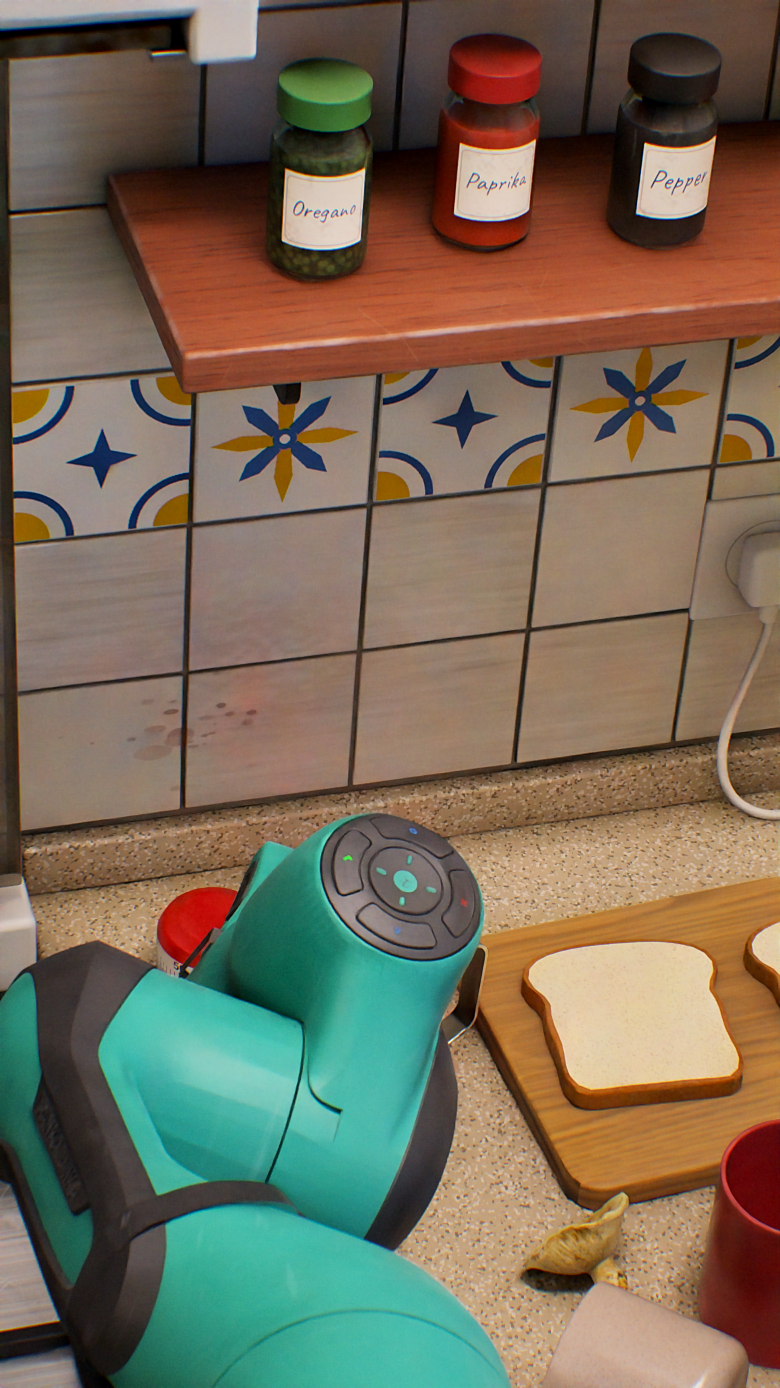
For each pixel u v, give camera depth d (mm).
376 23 1548
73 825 1815
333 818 1851
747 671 1864
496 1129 1704
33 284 1584
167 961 1723
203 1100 1212
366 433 1699
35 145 1536
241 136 1566
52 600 1709
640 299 1495
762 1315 1565
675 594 1834
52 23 987
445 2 1552
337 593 1762
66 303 1596
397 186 1563
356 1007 1230
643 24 1592
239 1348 1007
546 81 1596
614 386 1728
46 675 1739
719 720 1906
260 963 1277
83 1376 1560
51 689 1749
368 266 1501
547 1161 1689
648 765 1899
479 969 1694
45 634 1722
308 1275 1028
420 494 1736
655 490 1782
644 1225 1658
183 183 1551
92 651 1738
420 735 1845
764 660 1886
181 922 1723
